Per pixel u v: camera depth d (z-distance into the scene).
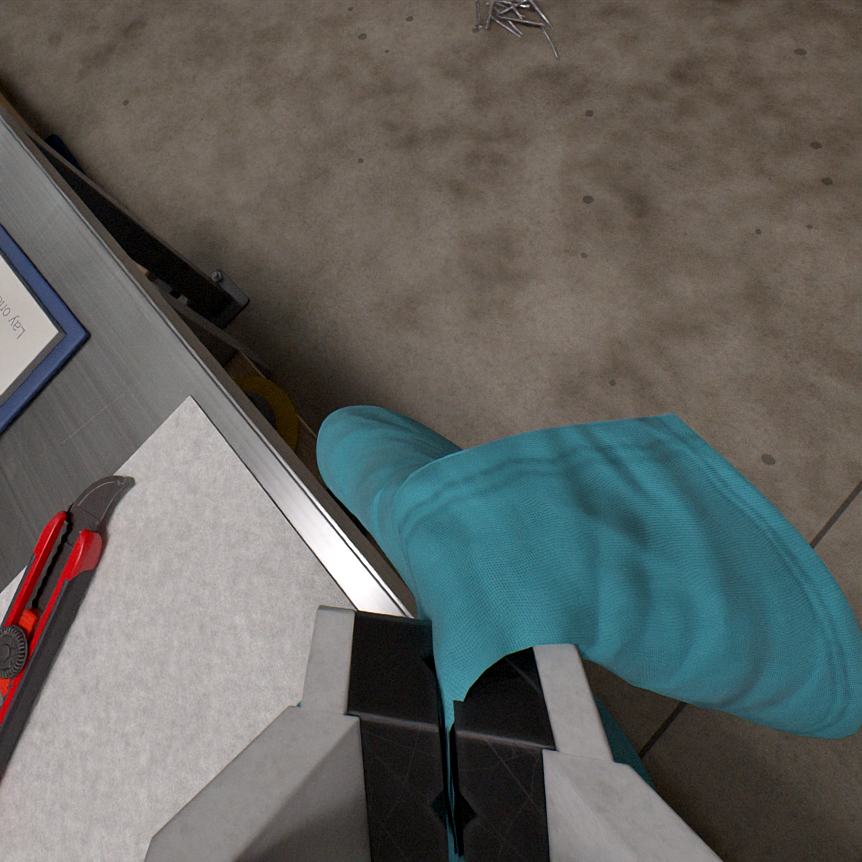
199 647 0.294
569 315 1.065
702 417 0.938
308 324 1.221
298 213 1.340
